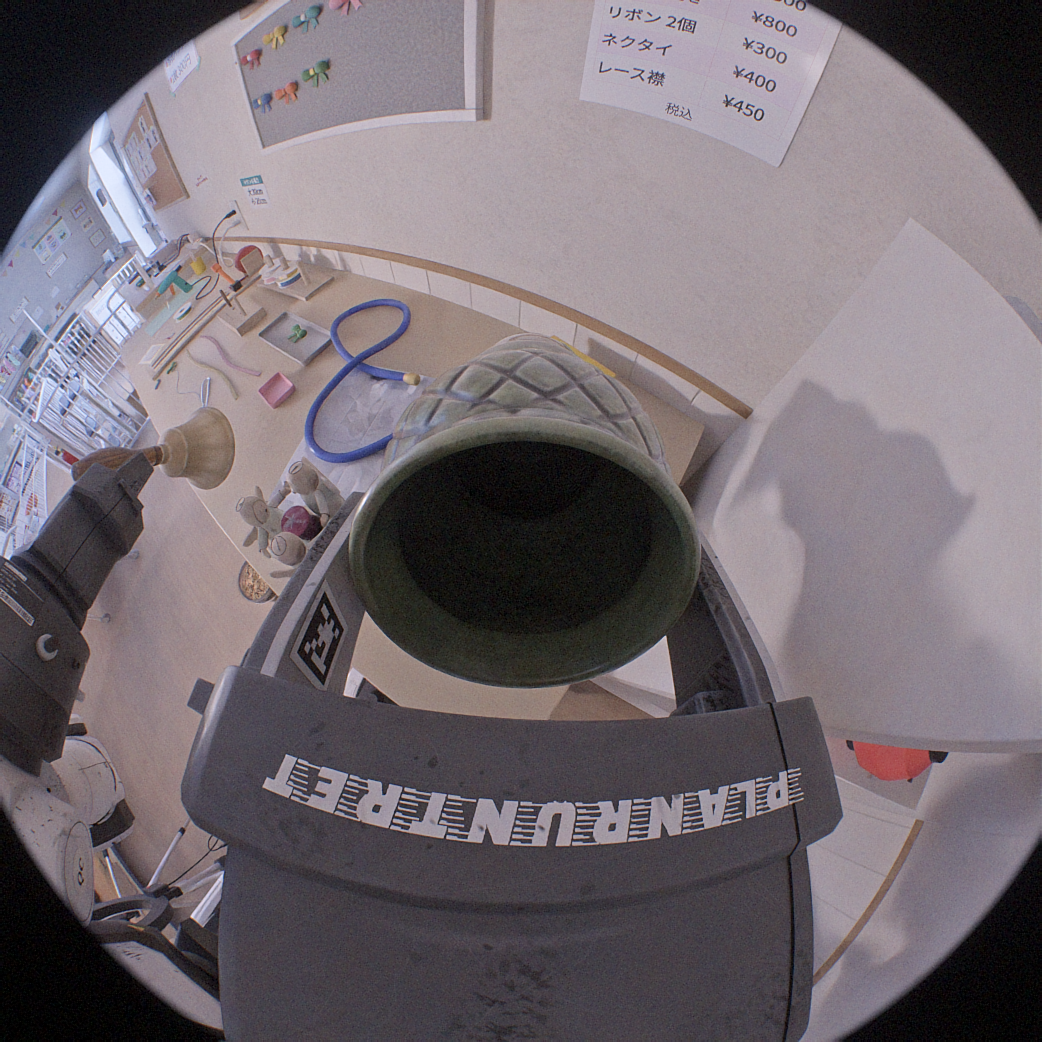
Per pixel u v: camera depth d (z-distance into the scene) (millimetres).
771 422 321
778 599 171
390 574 82
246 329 528
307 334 520
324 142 279
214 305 560
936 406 84
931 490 81
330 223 472
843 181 113
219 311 566
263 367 496
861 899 187
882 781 259
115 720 772
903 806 240
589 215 303
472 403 70
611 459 56
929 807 200
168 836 625
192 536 1143
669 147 185
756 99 93
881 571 99
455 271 482
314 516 383
